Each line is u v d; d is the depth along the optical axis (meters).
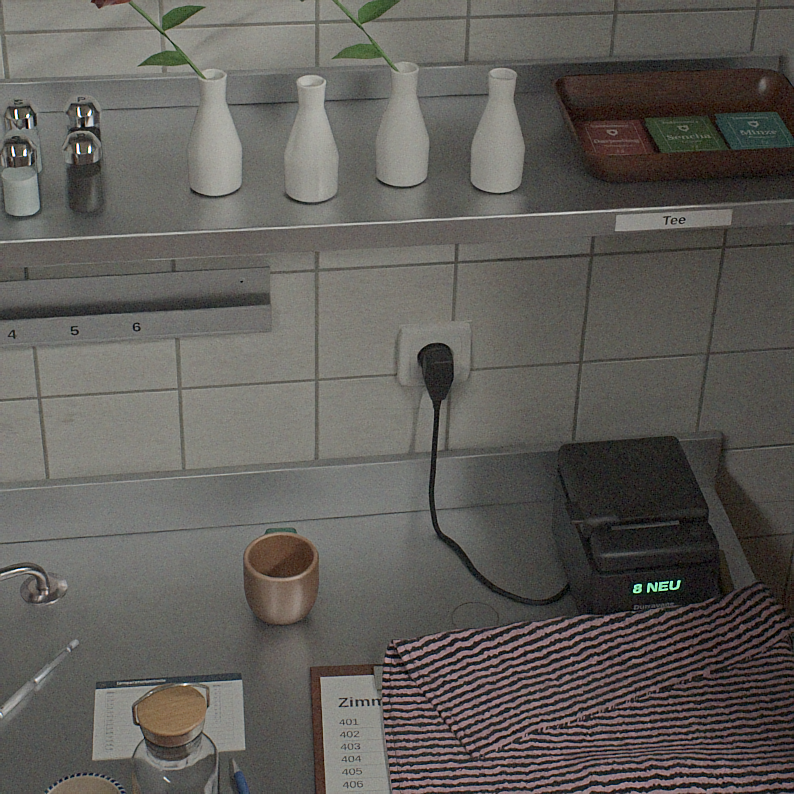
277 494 2.046
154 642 1.893
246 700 1.828
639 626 1.890
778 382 2.118
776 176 1.702
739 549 2.064
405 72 1.623
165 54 1.579
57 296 1.868
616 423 2.107
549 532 2.075
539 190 1.658
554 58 1.823
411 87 1.610
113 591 1.957
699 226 1.660
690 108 1.803
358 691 1.839
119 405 1.969
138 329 1.888
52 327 1.868
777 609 1.955
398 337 1.984
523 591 1.987
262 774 1.745
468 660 1.867
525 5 1.797
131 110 1.758
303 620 1.932
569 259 1.971
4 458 1.979
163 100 1.761
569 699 1.839
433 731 1.791
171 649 1.885
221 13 1.744
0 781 1.721
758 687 1.870
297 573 1.953
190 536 2.040
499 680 1.851
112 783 1.589
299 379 1.993
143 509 2.023
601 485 1.946
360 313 1.960
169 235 1.567
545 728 1.797
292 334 1.959
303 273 1.920
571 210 1.630
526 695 1.834
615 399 2.088
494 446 2.093
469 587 1.989
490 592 1.983
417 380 2.008
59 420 1.965
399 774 1.741
